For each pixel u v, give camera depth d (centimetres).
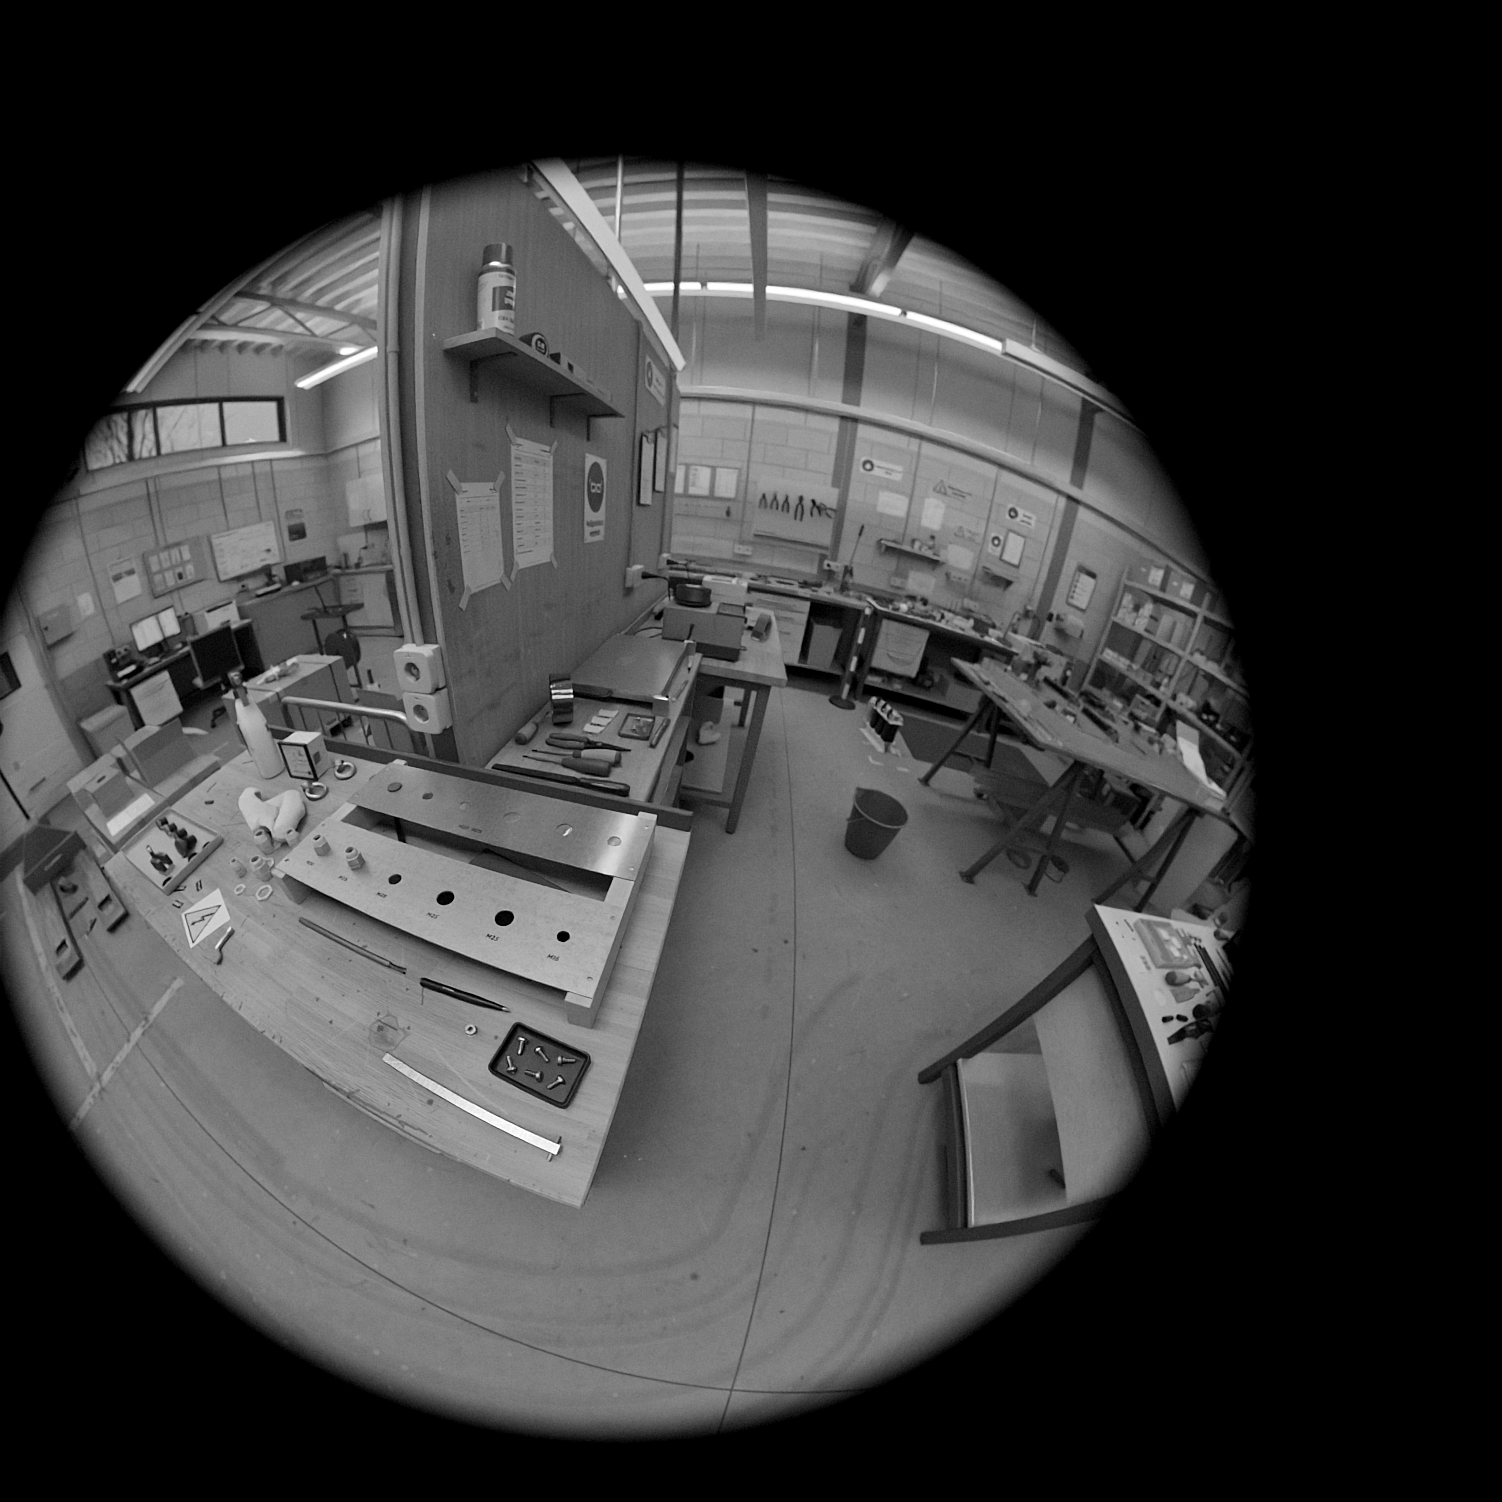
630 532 157.0
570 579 115.0
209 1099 85.9
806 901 174.5
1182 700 163.7
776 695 351.7
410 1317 53.0
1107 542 212.9
